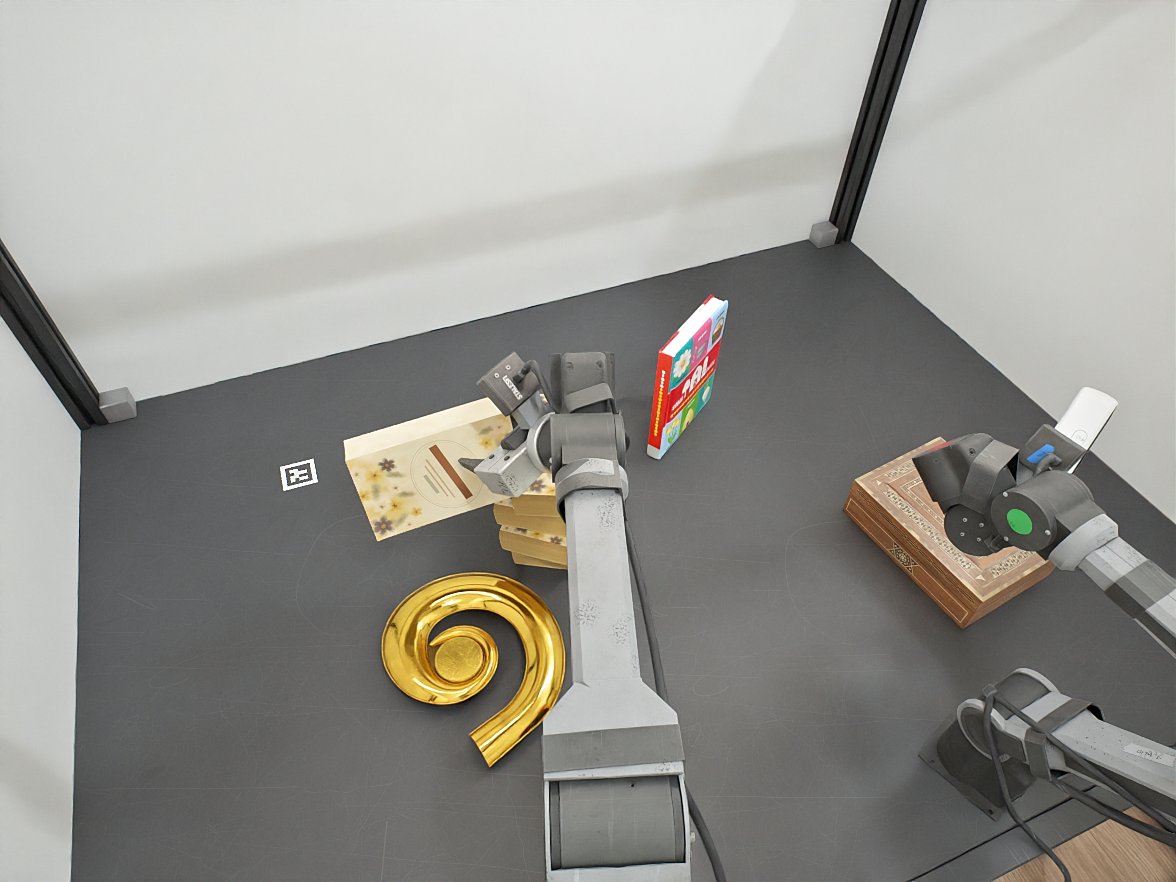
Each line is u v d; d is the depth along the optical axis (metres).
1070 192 1.129
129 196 1.040
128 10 0.902
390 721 0.911
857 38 1.311
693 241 1.483
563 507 0.610
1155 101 0.992
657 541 1.088
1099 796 0.871
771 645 0.983
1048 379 1.250
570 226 1.348
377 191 1.167
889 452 1.207
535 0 1.066
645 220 1.403
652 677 0.952
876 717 0.923
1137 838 1.547
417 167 1.166
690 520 1.113
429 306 1.349
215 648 0.970
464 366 1.326
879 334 1.398
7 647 0.810
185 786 0.860
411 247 1.255
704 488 1.153
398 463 0.815
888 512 1.044
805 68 1.312
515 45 1.097
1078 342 1.183
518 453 0.721
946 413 1.266
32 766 0.791
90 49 0.914
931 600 1.031
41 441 1.052
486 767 0.877
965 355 1.363
